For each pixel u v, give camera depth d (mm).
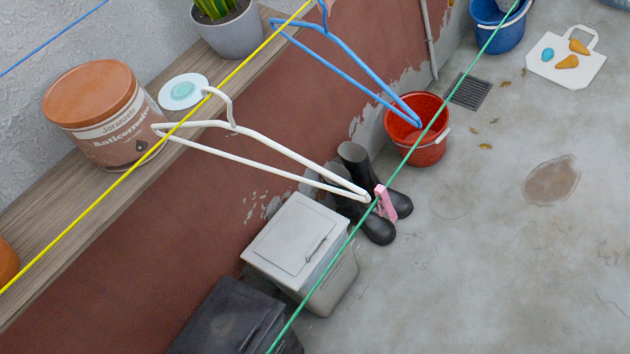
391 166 2672
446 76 3023
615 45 3143
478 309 2242
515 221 2480
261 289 2212
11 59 1164
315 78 2098
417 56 2775
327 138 2293
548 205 2525
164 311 1778
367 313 2241
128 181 1278
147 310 1713
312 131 2185
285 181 2131
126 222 1544
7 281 1120
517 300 2262
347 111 2364
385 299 2275
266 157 1988
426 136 2773
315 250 1978
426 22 2695
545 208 2517
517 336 2175
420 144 2484
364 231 2444
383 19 2391
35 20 1181
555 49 3121
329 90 2201
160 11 1436
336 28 2117
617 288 2284
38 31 1193
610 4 3337
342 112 2332
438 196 2566
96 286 1522
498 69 3047
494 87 2968
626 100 2895
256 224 2055
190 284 1845
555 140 2747
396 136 2675
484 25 2933
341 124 2354
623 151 2700
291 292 2002
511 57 3101
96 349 1587
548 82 2982
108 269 1539
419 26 2696
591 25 3247
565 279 2312
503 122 2822
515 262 2362
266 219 2099
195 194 1740
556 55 3092
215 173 1789
